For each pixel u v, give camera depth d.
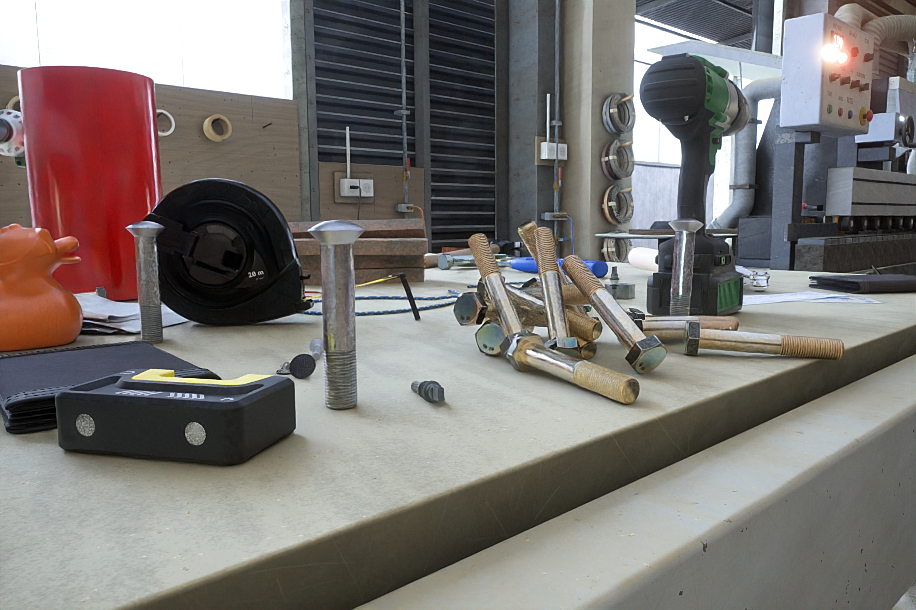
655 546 0.240
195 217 0.603
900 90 2.931
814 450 0.337
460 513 0.247
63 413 0.282
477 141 4.326
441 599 0.207
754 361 0.456
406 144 3.758
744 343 0.467
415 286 0.978
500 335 0.474
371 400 0.365
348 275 0.341
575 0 3.838
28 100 0.784
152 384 0.297
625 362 0.456
